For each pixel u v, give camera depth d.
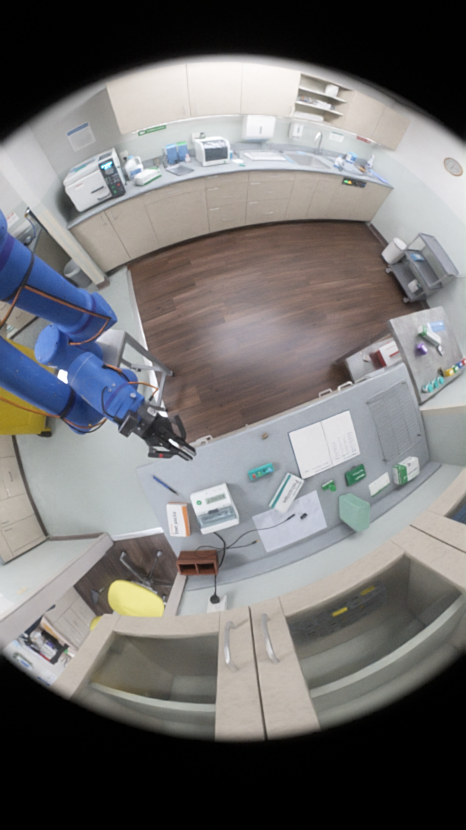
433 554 0.173
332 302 1.902
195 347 1.823
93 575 1.524
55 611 0.854
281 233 2.005
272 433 0.859
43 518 1.584
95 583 1.507
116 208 1.127
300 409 0.876
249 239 1.981
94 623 0.715
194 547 0.796
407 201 1.202
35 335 1.830
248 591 0.607
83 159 0.663
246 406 1.772
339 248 2.004
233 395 1.781
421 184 0.816
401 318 0.982
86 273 1.574
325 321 1.874
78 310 0.502
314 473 0.834
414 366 0.949
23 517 1.300
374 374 1.601
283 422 0.865
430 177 0.616
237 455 0.847
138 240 1.605
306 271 1.940
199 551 0.783
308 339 1.848
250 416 1.763
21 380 0.318
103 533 1.590
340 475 0.841
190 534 0.803
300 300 1.894
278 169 1.141
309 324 1.866
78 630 0.885
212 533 0.806
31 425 1.369
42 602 0.478
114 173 0.787
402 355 0.983
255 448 0.851
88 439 1.714
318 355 1.833
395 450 0.855
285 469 0.843
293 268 1.940
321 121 0.608
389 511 0.722
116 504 1.650
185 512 0.778
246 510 0.821
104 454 1.703
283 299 1.891
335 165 1.133
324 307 1.892
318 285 1.922
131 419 0.371
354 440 0.852
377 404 0.879
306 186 1.392
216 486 0.811
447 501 0.257
